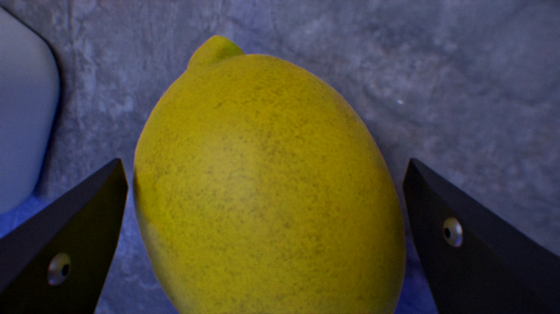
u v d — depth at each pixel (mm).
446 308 93
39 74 196
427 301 143
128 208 207
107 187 96
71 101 216
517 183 125
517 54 120
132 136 198
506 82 122
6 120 194
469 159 130
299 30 151
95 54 202
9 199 221
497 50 122
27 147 212
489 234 80
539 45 117
